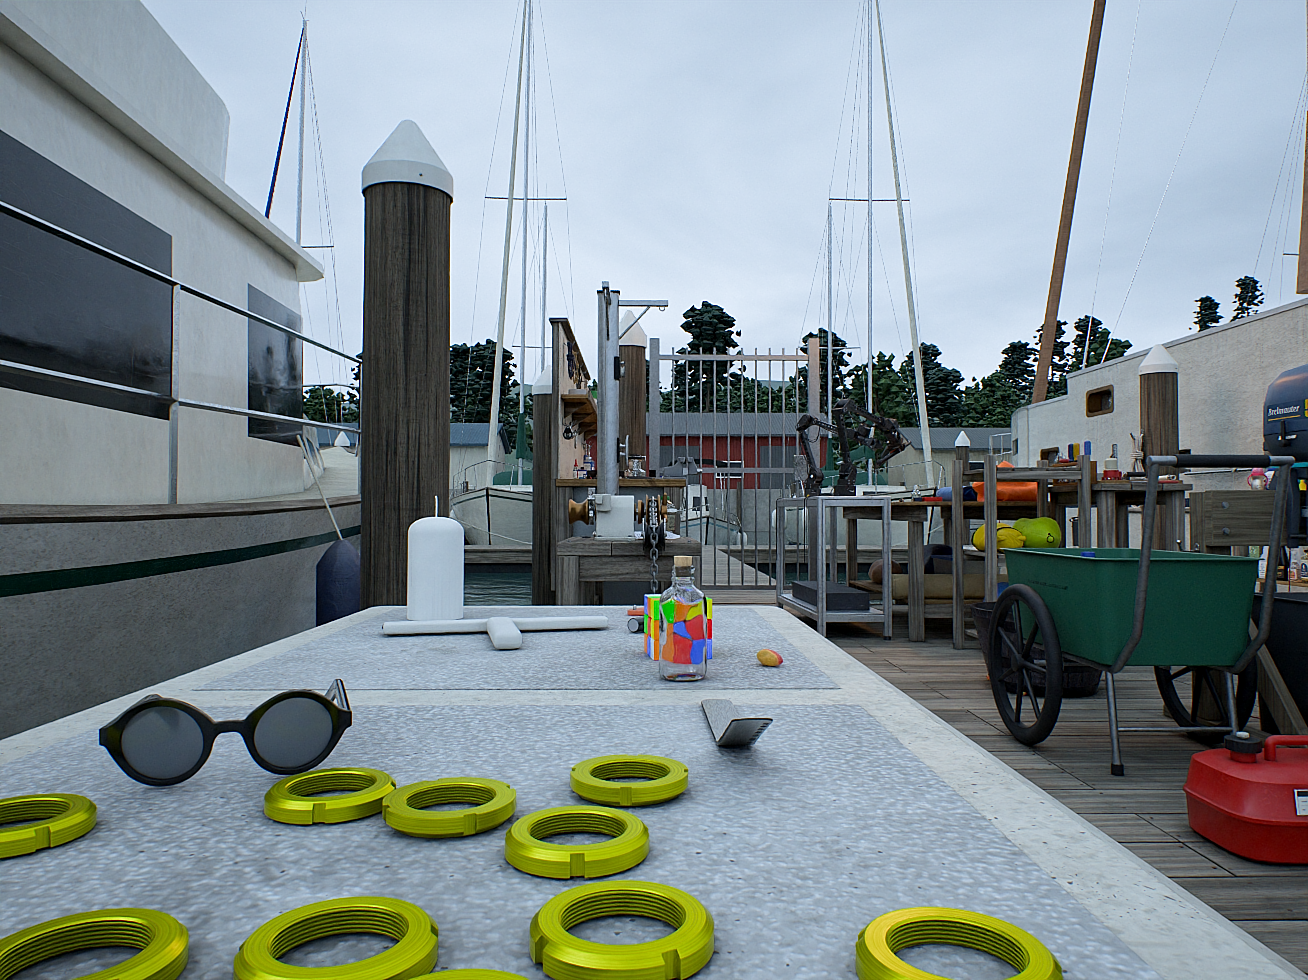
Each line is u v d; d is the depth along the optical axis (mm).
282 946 280
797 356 7210
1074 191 14412
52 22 3233
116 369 3321
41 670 2207
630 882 313
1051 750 2765
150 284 3569
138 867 352
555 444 4882
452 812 386
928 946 289
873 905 319
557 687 710
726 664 816
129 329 3412
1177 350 7282
